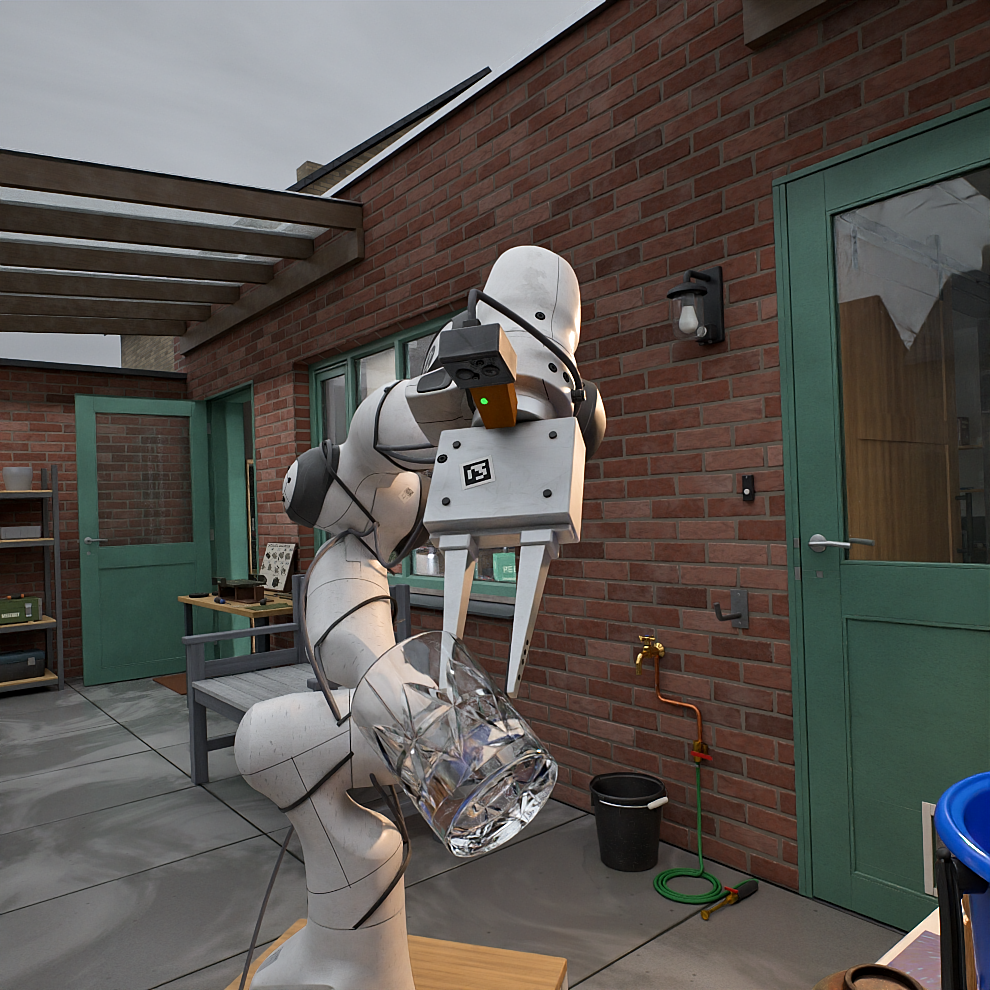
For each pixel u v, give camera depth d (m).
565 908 2.261
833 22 2.157
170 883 2.498
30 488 5.740
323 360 4.809
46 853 2.754
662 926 2.145
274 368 5.103
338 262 4.305
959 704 1.956
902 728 2.065
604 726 2.888
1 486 5.621
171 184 3.538
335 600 0.966
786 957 1.977
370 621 0.953
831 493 2.196
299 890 2.423
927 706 2.015
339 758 0.835
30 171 3.177
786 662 2.313
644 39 2.673
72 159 3.273
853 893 2.169
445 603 0.509
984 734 1.913
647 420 2.705
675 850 2.612
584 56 2.894
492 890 2.383
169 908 2.337
